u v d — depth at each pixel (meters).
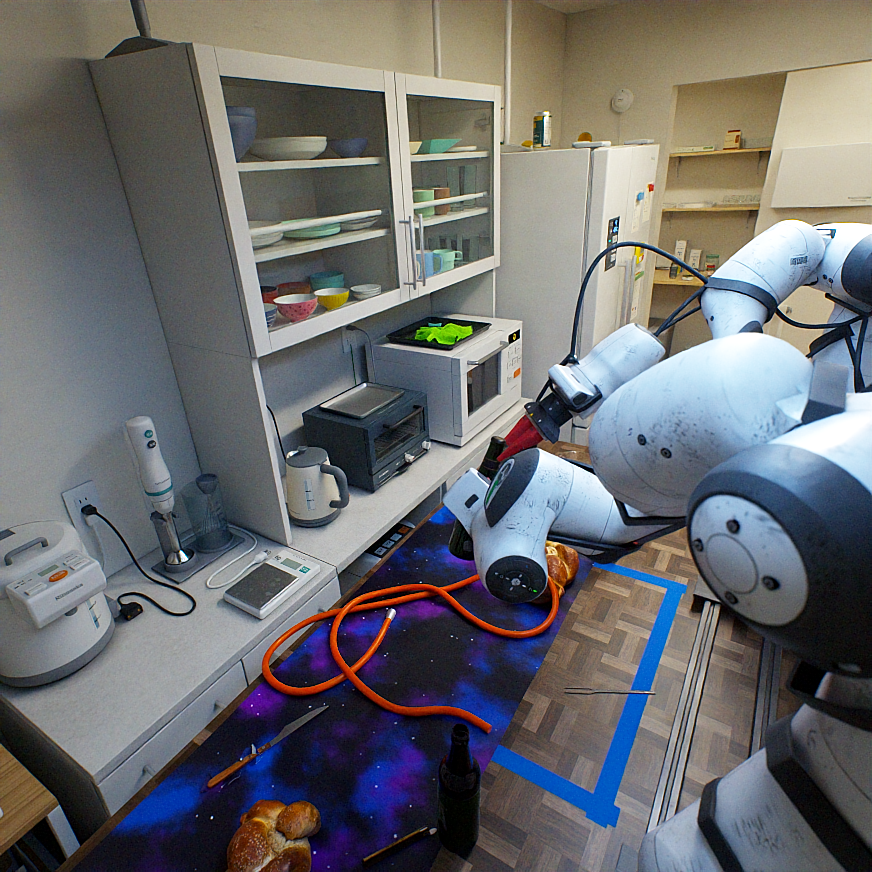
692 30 2.696
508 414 2.188
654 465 0.418
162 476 1.319
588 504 0.659
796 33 2.516
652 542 1.413
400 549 1.435
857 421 0.307
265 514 1.500
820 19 2.462
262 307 1.251
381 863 0.806
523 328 2.252
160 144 1.160
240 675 1.208
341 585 1.815
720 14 2.623
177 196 1.194
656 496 0.449
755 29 2.580
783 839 0.378
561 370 0.913
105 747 1.011
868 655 0.275
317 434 1.743
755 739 0.913
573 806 0.862
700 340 4.735
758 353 0.364
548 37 2.826
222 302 1.252
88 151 1.213
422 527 1.516
